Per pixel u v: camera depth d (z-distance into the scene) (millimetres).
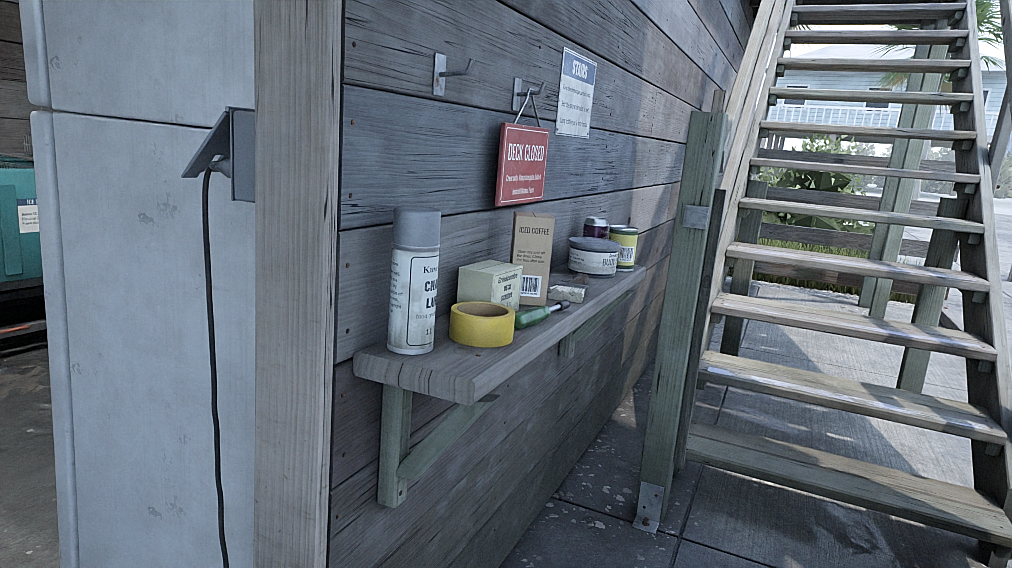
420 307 890
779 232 5764
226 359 1084
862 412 2095
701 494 2180
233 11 957
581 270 1549
